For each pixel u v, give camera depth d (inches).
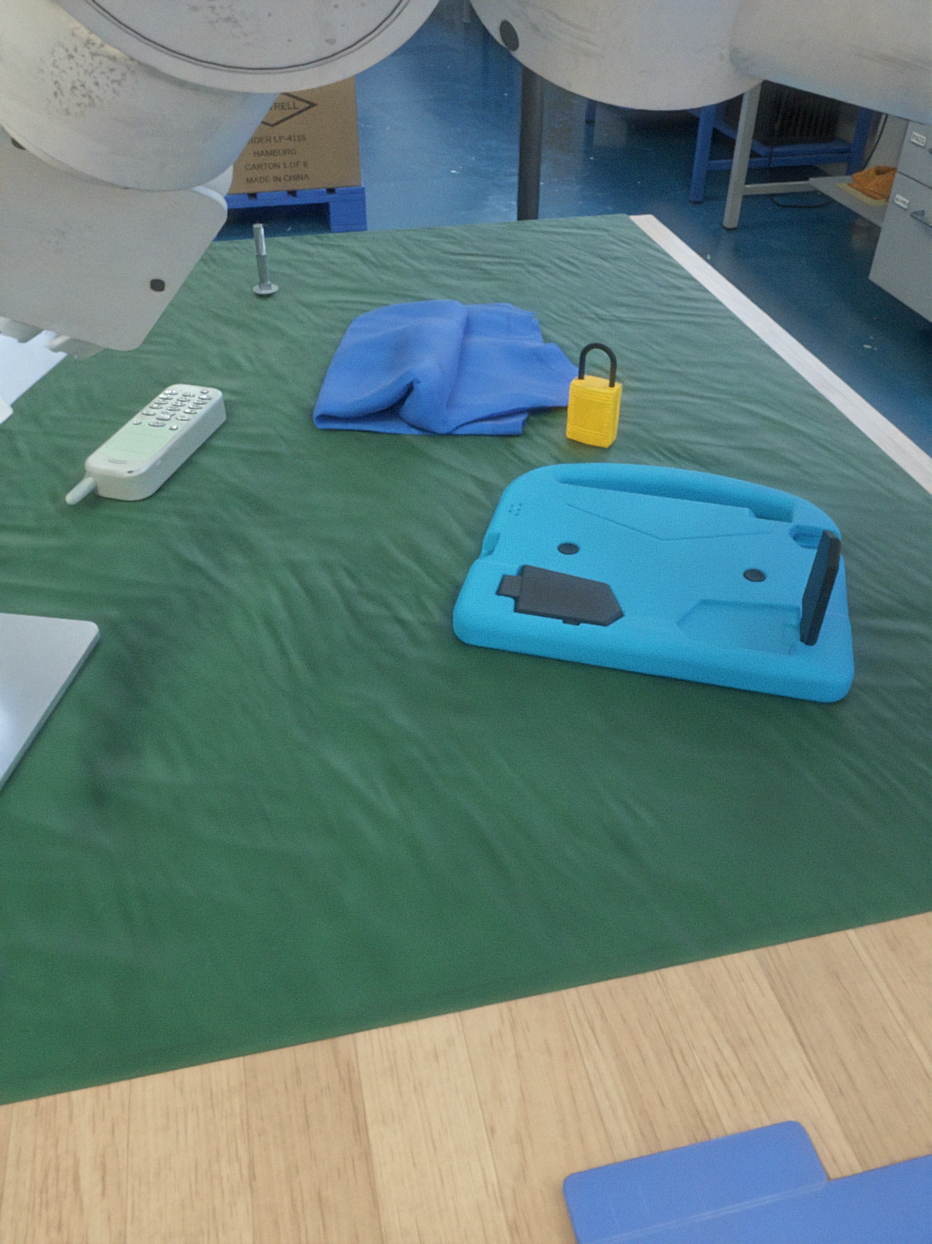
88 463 26.37
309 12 6.99
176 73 7.43
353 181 137.29
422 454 28.65
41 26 7.29
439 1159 13.76
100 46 7.34
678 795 18.83
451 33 266.45
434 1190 13.44
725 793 18.87
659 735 20.04
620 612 21.73
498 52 245.85
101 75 7.54
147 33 7.09
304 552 24.87
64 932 16.46
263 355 33.75
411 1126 14.10
